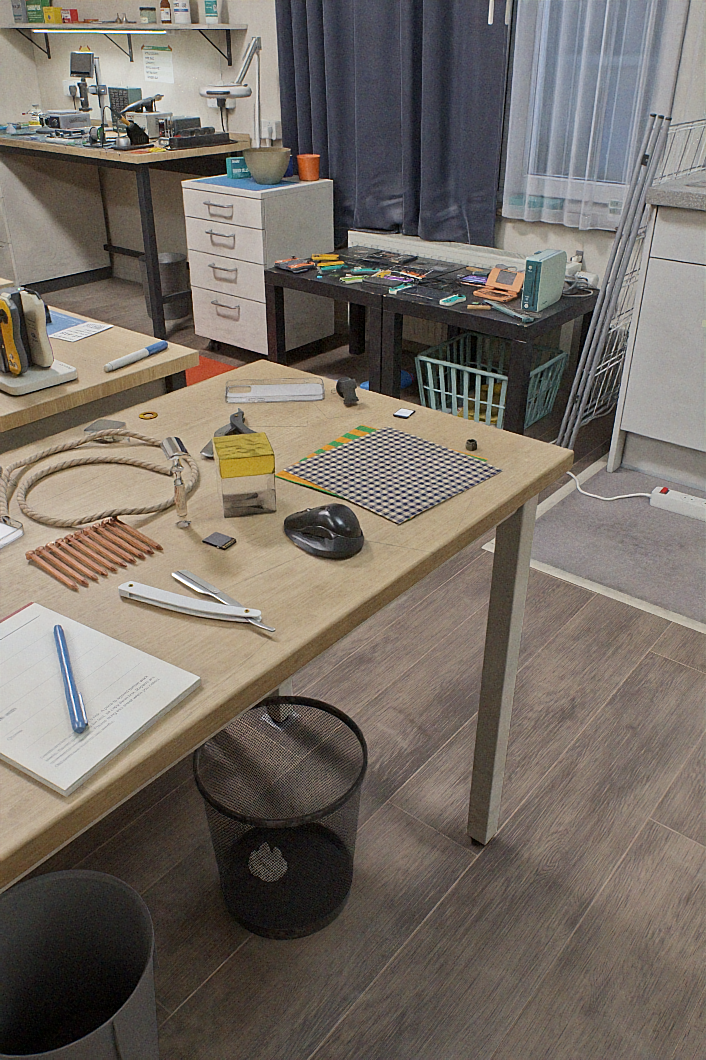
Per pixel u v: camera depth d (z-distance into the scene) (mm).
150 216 3642
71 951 1190
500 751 1393
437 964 1311
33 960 1165
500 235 3331
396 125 3365
